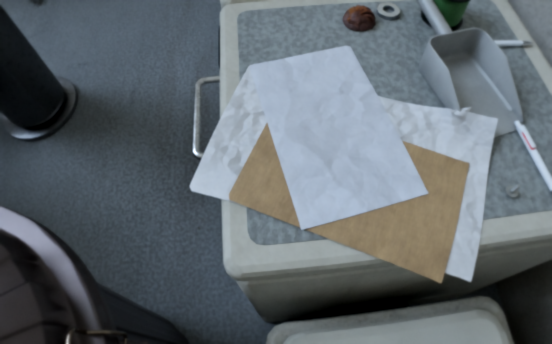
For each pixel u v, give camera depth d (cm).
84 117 134.9
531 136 51.1
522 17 78.3
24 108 120.8
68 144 129.1
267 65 59.3
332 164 49.8
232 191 48.4
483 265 56.0
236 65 60.0
